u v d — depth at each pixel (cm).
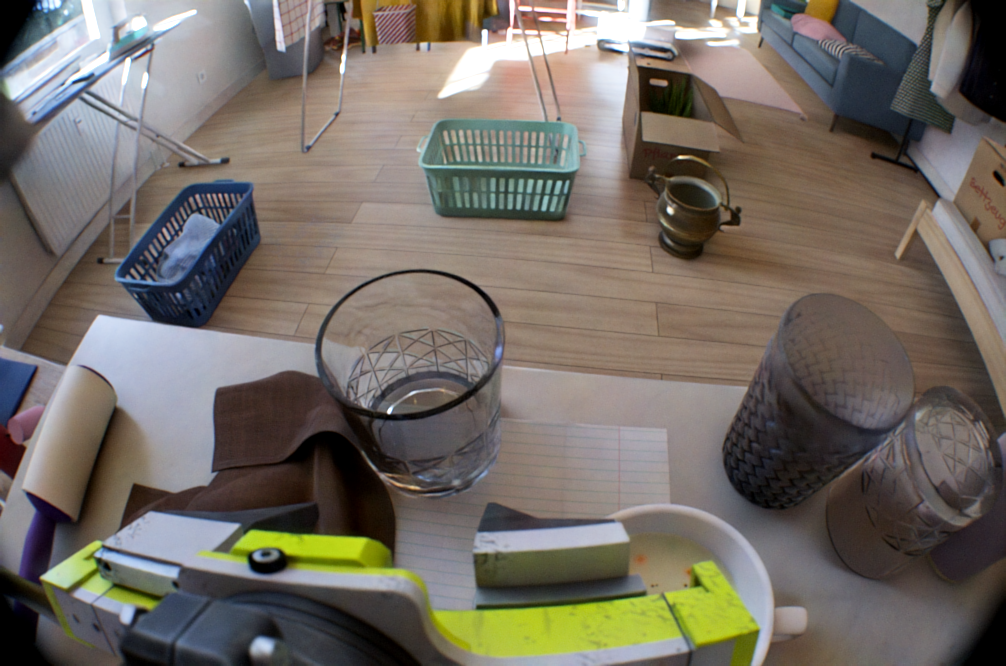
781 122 268.1
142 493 25.3
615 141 236.6
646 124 186.7
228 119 274.3
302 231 192.5
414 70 303.2
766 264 179.8
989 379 139.7
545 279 173.1
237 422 27.5
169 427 28.7
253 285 173.0
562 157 225.2
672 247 180.6
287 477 25.3
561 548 11.3
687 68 317.1
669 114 192.5
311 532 17.5
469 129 202.4
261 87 306.6
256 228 183.2
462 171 176.6
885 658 18.0
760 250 185.1
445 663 8.2
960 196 146.2
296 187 214.0
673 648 8.3
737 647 8.1
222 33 268.6
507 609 10.5
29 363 56.5
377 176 216.5
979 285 128.6
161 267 160.2
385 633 8.1
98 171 184.7
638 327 159.3
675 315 162.6
